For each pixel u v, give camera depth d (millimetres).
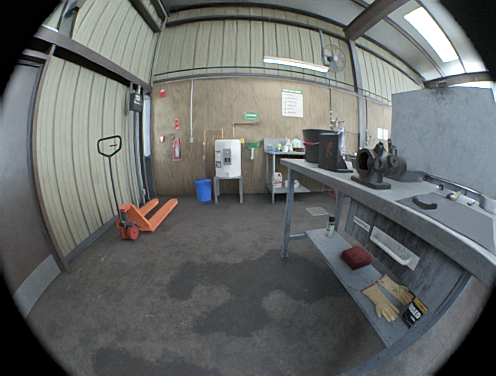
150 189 3039
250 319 786
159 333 585
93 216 1420
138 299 796
